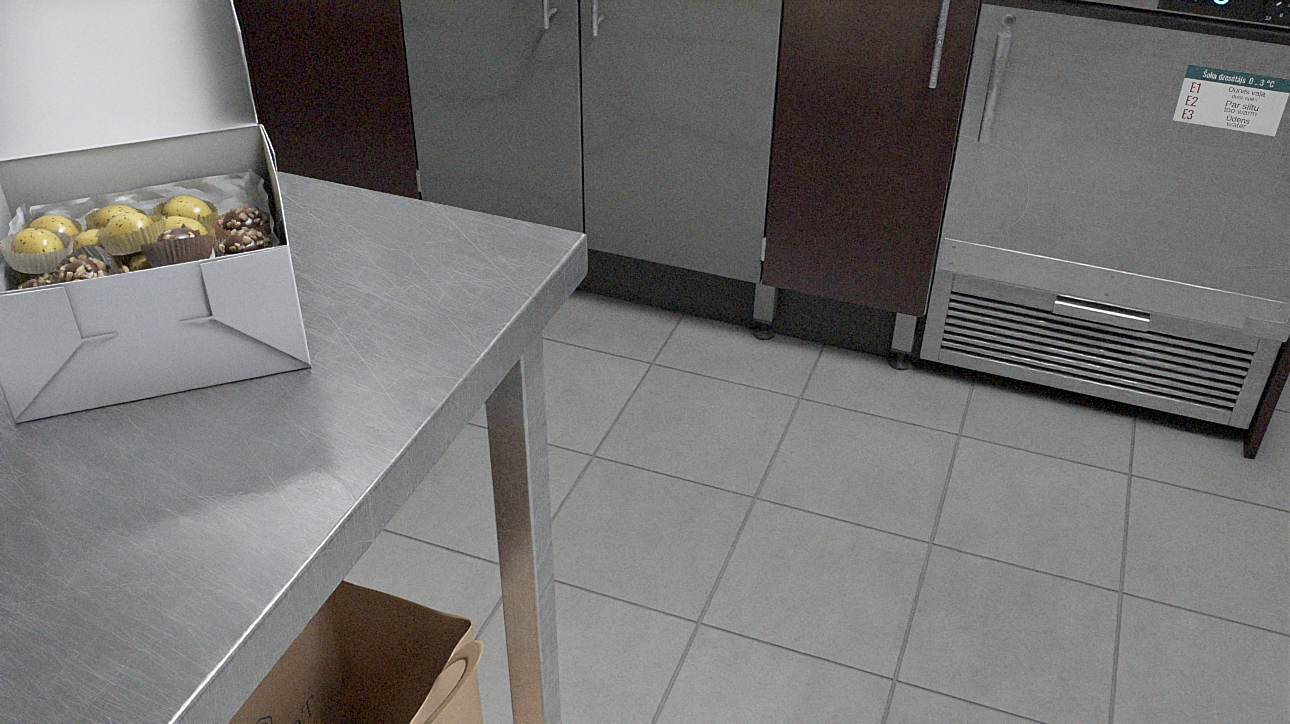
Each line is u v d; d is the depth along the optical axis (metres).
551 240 0.954
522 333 0.881
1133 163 1.921
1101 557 1.928
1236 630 1.804
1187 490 2.061
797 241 2.216
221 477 0.720
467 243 0.949
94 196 0.881
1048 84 1.900
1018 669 1.741
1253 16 1.741
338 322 0.857
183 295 0.747
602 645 1.771
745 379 2.309
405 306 0.874
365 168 2.494
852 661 1.751
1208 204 1.913
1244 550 1.943
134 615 0.631
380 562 1.903
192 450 0.740
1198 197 1.913
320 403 0.780
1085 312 2.089
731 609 1.831
